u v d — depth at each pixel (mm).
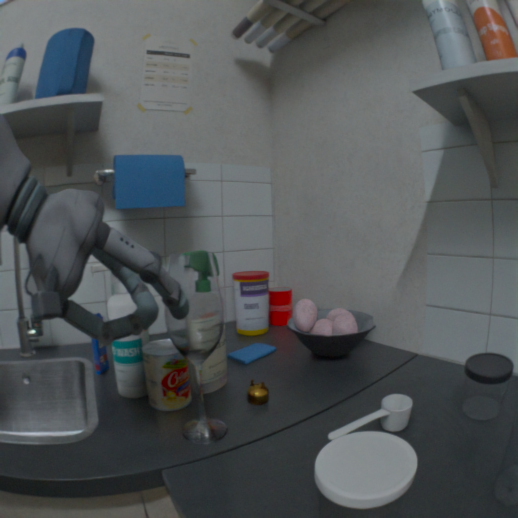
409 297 683
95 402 471
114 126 827
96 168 800
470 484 219
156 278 304
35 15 585
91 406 455
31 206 231
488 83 302
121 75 820
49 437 331
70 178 757
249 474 332
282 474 329
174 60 909
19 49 490
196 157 980
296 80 986
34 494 227
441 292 594
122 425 419
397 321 716
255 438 410
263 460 359
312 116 937
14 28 540
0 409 503
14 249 603
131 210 868
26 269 689
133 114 857
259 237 1107
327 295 939
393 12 600
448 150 547
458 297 554
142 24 833
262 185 1106
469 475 235
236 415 476
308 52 916
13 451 261
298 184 1026
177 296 334
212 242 1014
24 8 541
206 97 985
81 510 281
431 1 372
